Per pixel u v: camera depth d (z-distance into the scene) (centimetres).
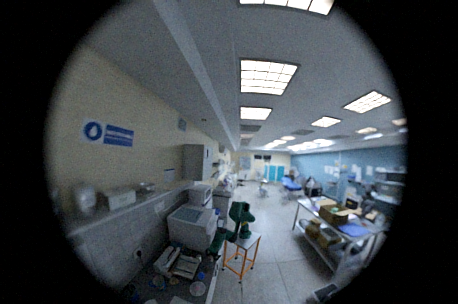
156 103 81.6
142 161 71.5
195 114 129.7
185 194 143.4
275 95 129.6
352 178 240.1
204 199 133.8
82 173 27.3
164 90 73.1
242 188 657.3
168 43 32.8
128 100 52.6
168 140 106.8
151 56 38.2
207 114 129.3
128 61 36.8
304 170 639.6
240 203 100.6
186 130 146.8
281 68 82.0
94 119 32.5
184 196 141.9
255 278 97.6
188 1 23.2
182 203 134.7
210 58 62.8
